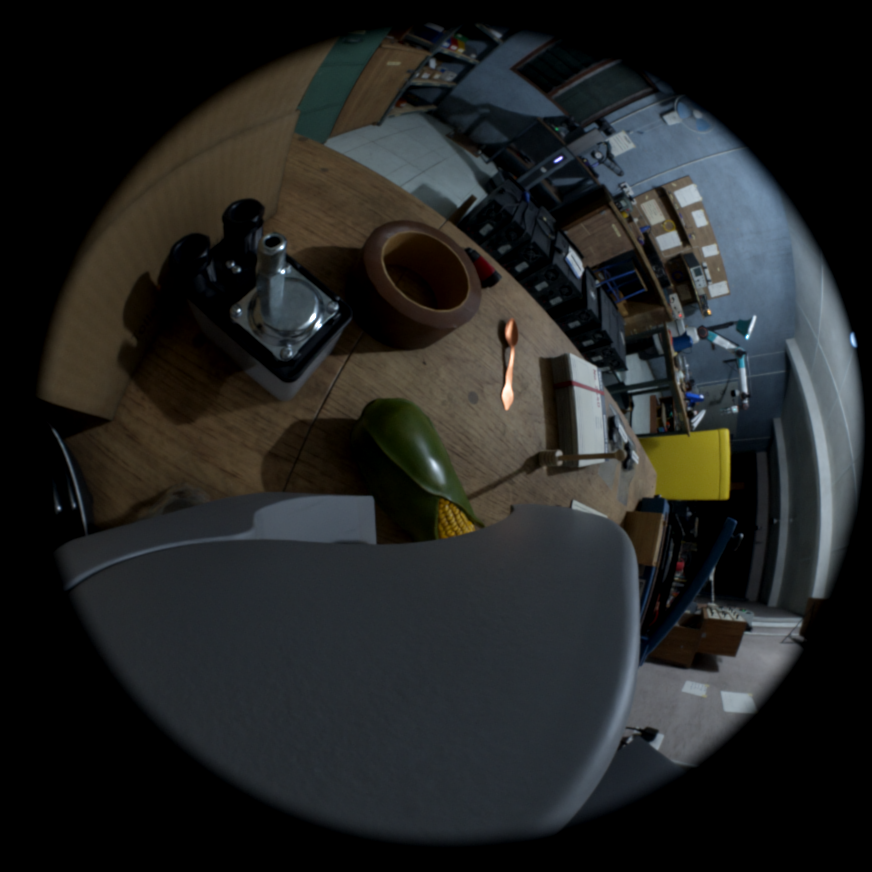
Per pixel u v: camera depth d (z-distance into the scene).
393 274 0.222
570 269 1.306
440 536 0.170
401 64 0.467
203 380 0.131
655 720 0.282
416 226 0.180
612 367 1.732
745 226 1.036
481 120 1.505
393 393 0.216
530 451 0.309
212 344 0.134
